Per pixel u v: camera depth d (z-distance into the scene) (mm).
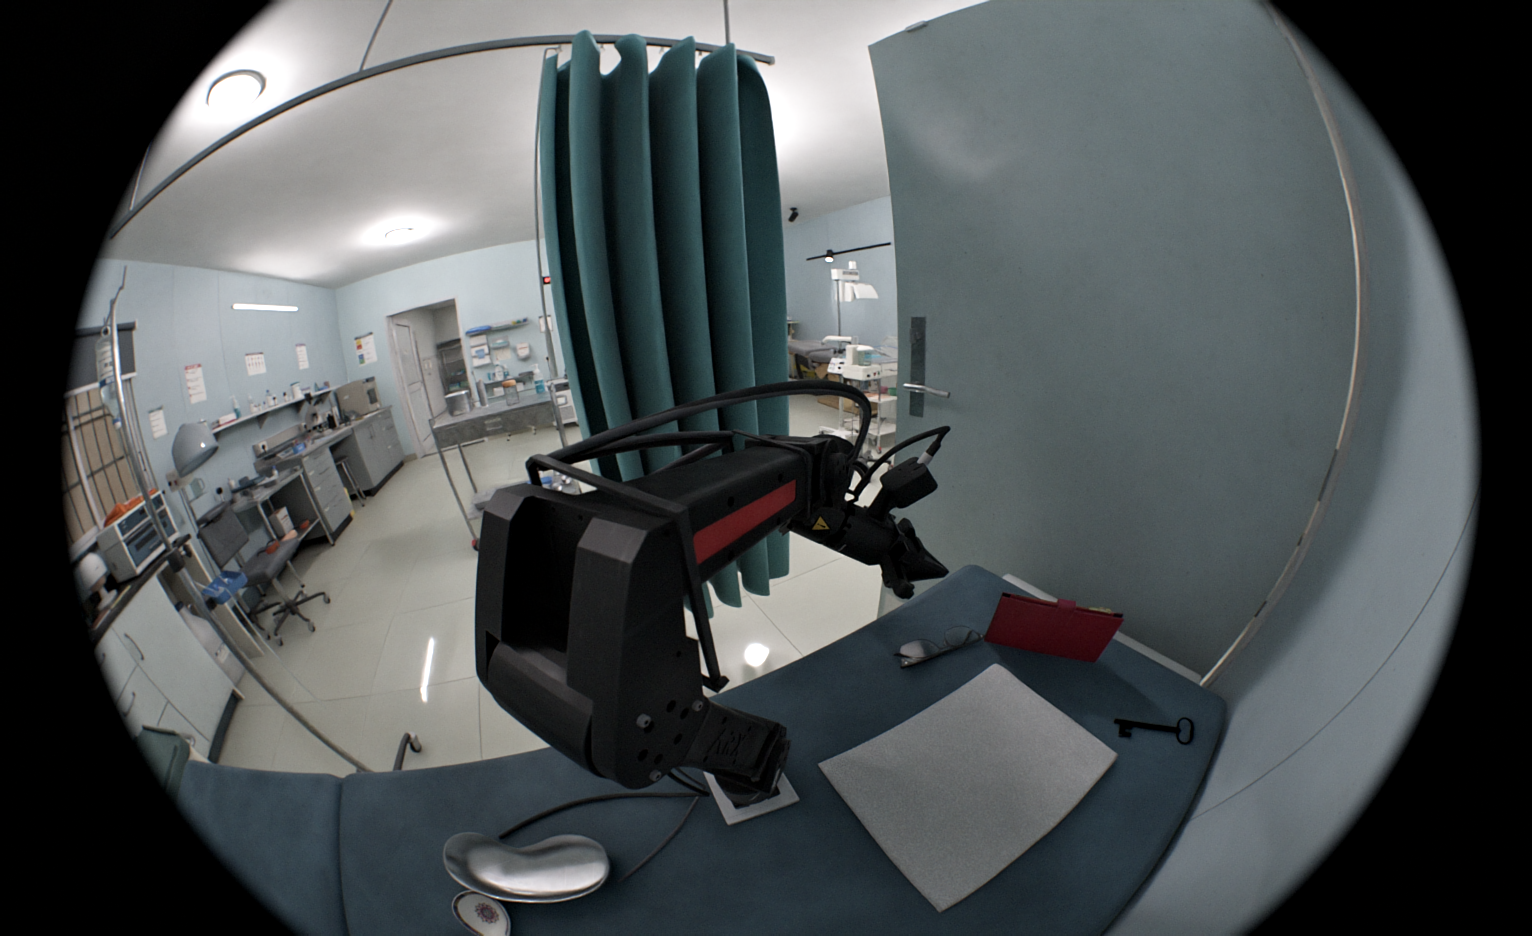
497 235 3240
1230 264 280
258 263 1007
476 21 404
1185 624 462
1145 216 371
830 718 425
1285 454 276
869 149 2294
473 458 3736
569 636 104
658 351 798
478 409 2010
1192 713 253
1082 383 593
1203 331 368
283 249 1127
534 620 138
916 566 403
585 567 106
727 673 1223
